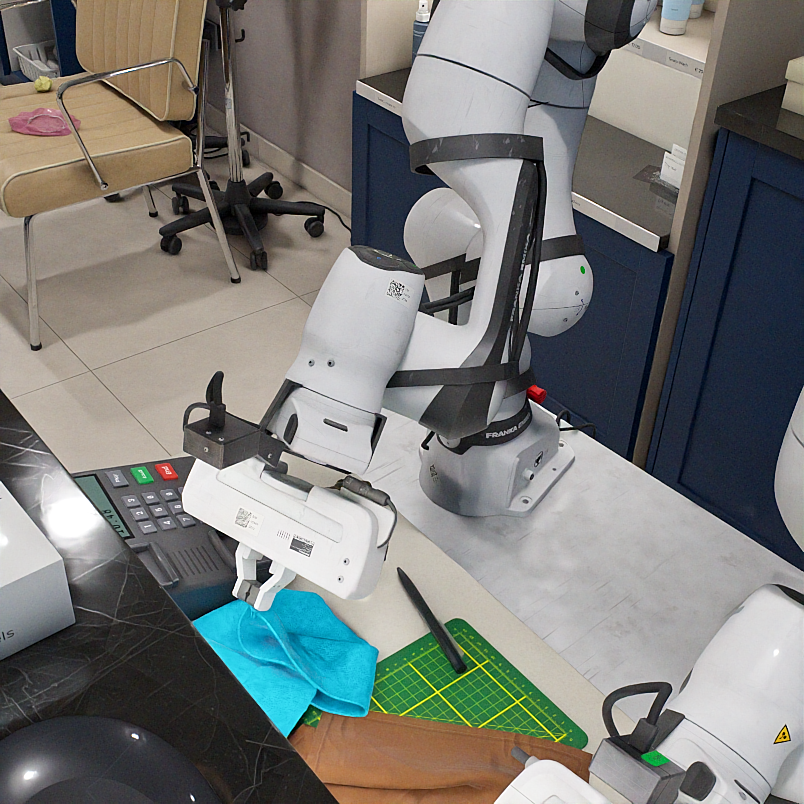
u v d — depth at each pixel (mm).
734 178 1789
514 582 1313
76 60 3451
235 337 2787
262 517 939
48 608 589
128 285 2971
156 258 3093
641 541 1378
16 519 600
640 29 1026
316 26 3133
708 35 1936
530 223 994
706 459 2071
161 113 2625
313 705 946
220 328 2818
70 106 2761
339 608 1052
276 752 546
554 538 1377
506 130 955
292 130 3433
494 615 1052
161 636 603
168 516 1081
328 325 906
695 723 742
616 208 2025
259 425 910
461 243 1225
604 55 1117
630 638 1250
